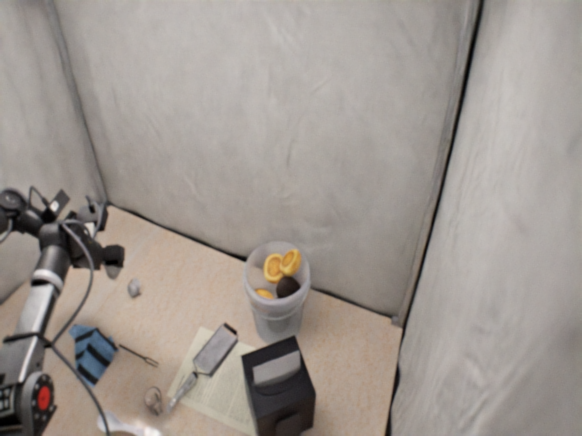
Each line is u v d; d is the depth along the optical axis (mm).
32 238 1181
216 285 1171
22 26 1002
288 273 960
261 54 852
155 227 1376
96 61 1109
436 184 784
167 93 1047
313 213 1016
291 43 809
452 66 674
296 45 808
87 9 1017
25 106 1067
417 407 541
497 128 383
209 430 837
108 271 818
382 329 1044
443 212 681
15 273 1124
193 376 918
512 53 353
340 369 956
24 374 438
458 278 474
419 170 815
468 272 407
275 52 833
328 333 1040
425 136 769
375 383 923
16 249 1114
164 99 1062
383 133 815
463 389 315
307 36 789
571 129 190
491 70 430
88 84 1183
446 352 422
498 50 406
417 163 808
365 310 1095
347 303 1116
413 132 777
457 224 523
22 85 1042
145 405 875
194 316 1083
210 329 1050
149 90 1070
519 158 278
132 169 1309
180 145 1133
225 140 1036
